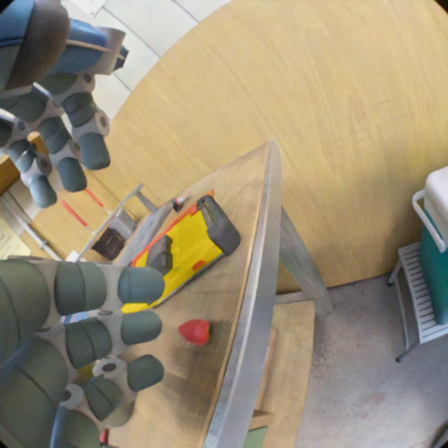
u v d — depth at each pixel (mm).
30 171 95
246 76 351
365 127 346
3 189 333
